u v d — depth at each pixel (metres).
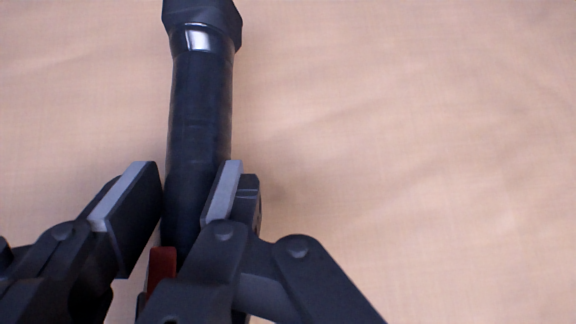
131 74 0.227
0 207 0.199
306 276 0.077
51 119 0.215
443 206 0.210
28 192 0.202
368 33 0.244
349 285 0.075
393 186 0.212
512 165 0.220
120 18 0.239
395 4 0.252
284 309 0.086
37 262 0.083
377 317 0.068
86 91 0.222
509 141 0.225
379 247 0.202
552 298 0.197
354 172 0.214
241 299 0.090
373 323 0.067
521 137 0.226
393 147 0.220
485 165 0.219
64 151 0.210
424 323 0.191
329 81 0.231
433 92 0.232
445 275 0.199
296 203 0.207
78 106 0.219
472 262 0.201
